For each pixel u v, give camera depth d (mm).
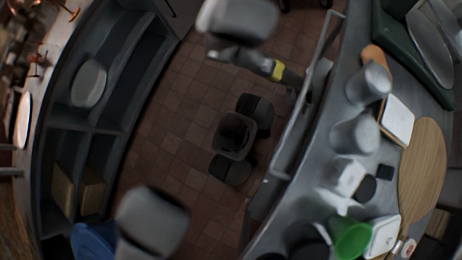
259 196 957
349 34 345
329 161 326
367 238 206
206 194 1252
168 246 151
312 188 326
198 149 1299
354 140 232
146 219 144
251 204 958
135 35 896
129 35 907
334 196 315
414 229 242
